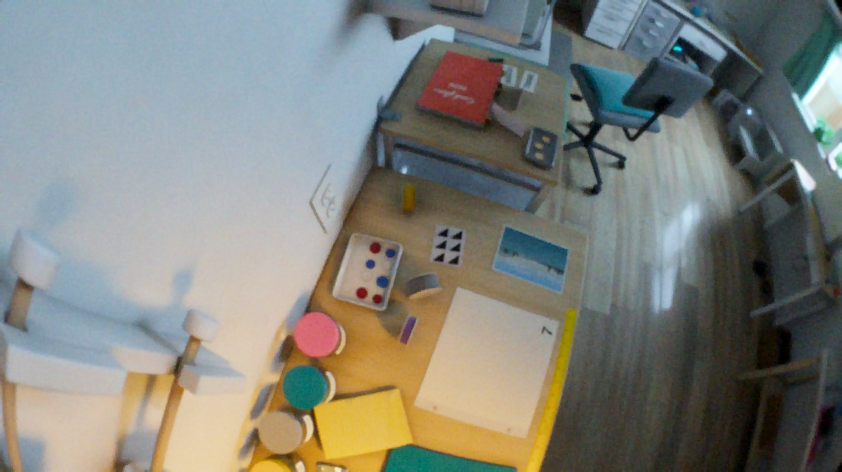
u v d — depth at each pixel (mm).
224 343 320
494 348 546
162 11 124
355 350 538
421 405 504
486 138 604
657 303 1500
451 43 730
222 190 257
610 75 1403
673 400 1278
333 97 406
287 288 460
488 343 550
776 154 1576
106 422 137
